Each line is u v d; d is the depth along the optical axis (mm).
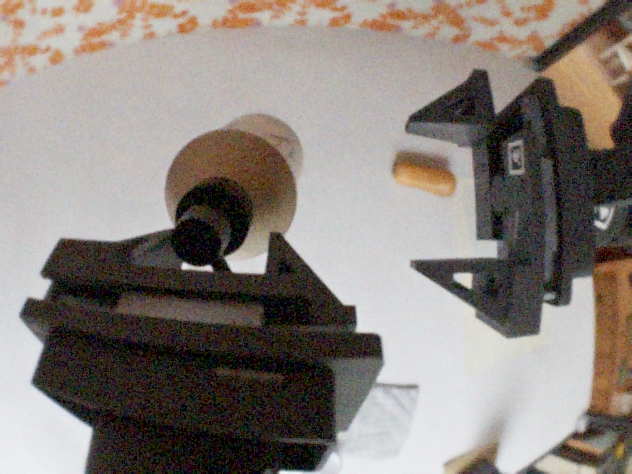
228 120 600
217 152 143
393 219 634
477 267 132
